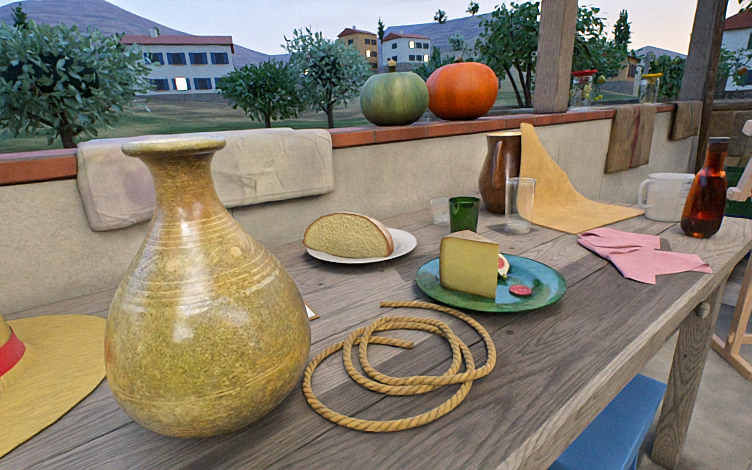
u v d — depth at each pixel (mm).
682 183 924
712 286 678
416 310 600
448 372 441
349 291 676
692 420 1316
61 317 622
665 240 842
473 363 458
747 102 2761
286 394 367
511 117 1460
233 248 339
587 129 1822
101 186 696
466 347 486
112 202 708
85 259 732
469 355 469
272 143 868
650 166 2430
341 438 371
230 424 328
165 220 324
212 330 306
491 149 1070
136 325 305
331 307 623
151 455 362
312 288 695
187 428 316
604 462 671
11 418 405
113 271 764
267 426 389
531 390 421
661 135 2428
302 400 423
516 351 489
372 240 771
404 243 844
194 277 313
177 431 319
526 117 1485
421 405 407
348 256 797
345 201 1068
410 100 1137
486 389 426
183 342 300
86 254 731
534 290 626
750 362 1585
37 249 685
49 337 553
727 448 1206
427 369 464
